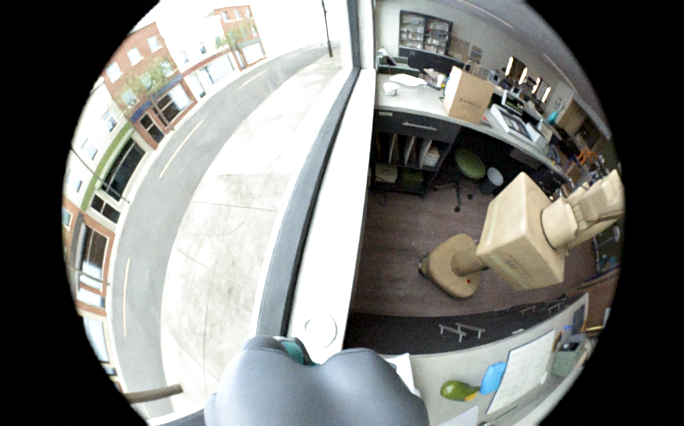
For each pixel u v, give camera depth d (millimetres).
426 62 2885
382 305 1093
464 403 149
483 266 635
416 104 693
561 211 161
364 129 488
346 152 444
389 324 686
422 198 1424
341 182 398
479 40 1477
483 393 136
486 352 218
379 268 1219
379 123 807
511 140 559
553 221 196
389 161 1109
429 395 200
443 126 702
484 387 148
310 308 276
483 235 517
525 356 141
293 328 263
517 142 554
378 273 1203
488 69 2171
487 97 435
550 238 209
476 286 820
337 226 348
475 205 1351
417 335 480
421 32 2170
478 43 1599
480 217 1288
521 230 276
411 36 2340
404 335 489
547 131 440
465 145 1216
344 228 345
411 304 1066
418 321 767
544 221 238
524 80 1559
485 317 634
